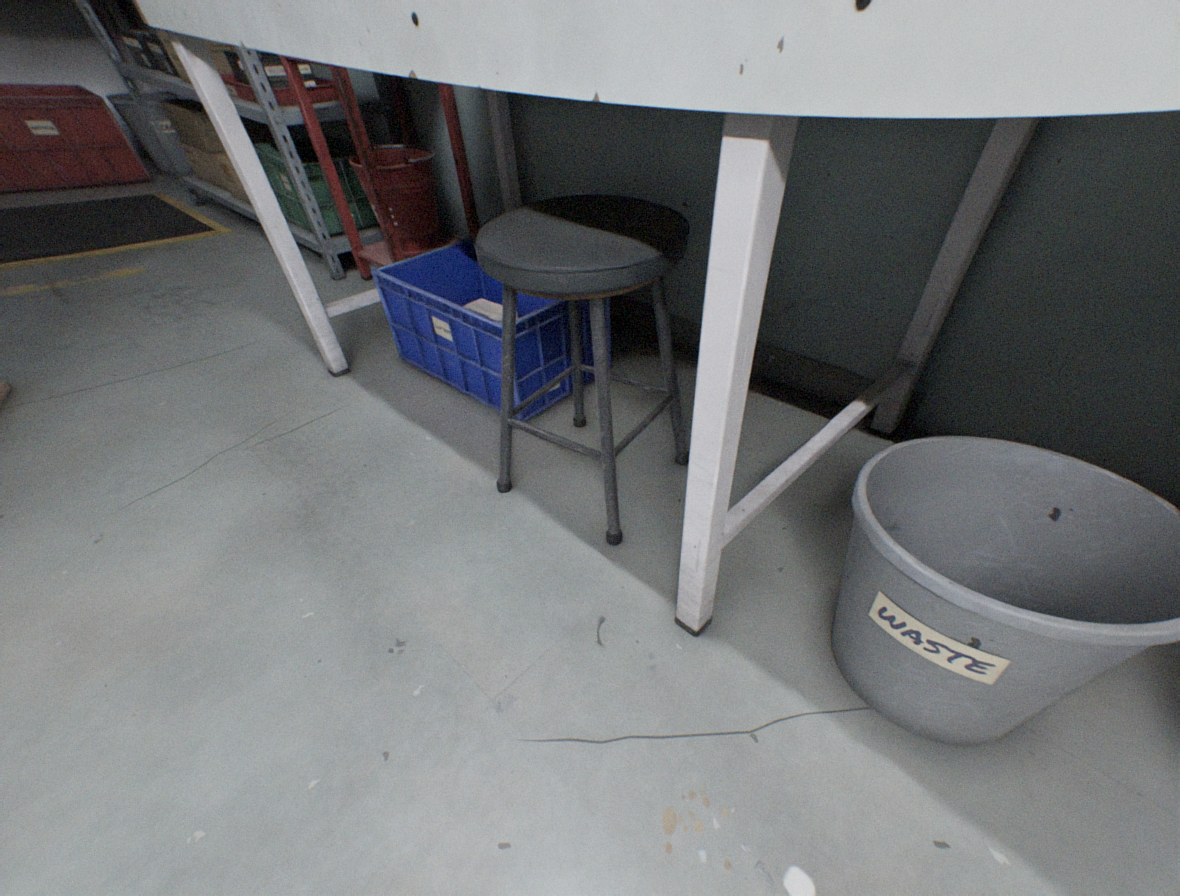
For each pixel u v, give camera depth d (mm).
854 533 655
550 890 619
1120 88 286
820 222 1121
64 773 756
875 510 736
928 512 759
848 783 684
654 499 1065
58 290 1955
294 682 817
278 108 1716
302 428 1309
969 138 923
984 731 675
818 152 1068
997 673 572
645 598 890
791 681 777
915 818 659
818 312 1211
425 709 772
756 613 860
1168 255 854
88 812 720
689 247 1357
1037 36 295
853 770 694
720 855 634
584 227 776
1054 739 722
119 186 2945
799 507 1031
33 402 1431
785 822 655
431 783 702
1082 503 660
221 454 1244
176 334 1704
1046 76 298
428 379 1459
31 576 1007
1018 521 716
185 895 648
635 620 860
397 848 656
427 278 1485
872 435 1184
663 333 939
